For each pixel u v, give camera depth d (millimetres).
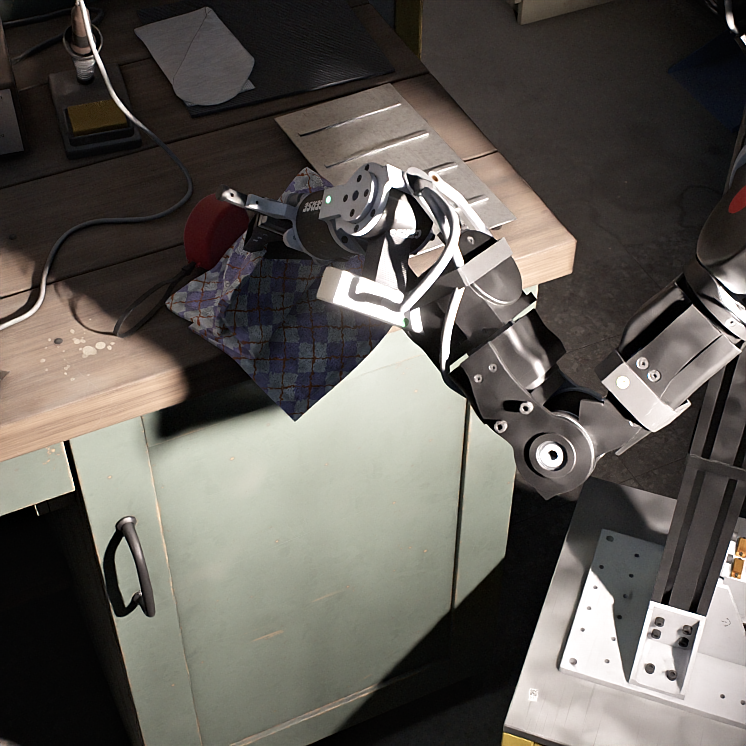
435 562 1681
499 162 1411
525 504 2237
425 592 1719
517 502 2240
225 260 1281
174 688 1600
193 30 1567
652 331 940
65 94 1473
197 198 1370
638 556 1580
